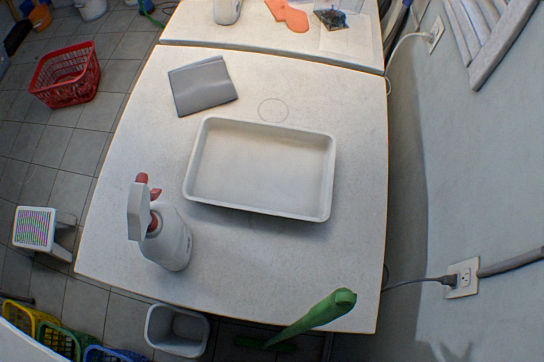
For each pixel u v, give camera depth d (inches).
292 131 29.31
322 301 11.63
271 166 29.37
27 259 59.79
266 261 26.41
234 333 58.26
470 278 19.10
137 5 92.24
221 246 26.69
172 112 31.28
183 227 23.13
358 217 28.12
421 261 28.48
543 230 12.31
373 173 29.76
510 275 14.67
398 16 37.18
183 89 31.98
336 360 48.50
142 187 16.96
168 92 32.19
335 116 31.88
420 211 31.06
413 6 36.68
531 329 10.87
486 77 19.77
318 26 36.93
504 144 17.57
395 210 38.53
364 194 28.95
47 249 52.84
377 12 39.16
